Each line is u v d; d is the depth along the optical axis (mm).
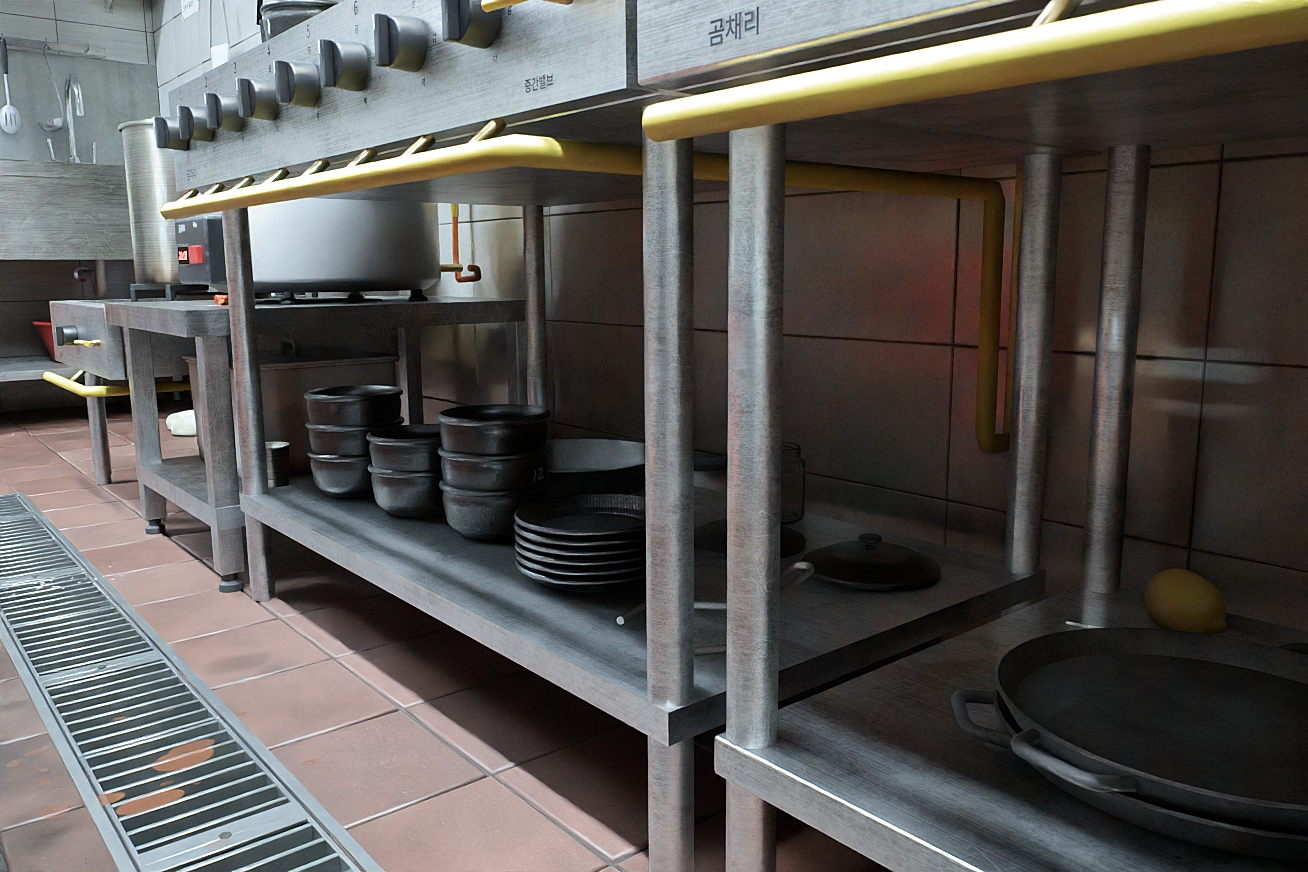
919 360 1310
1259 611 1024
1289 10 326
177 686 1233
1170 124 823
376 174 858
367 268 1710
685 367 733
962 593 1036
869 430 1386
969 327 1247
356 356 1880
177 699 1205
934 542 1323
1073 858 570
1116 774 596
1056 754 640
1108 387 1000
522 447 1223
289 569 1715
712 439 1637
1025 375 1068
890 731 728
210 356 1526
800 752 697
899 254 1315
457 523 1240
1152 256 1068
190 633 1414
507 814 937
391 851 879
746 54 558
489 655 1324
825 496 1462
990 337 1116
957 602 1009
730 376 672
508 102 751
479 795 971
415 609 1504
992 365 1123
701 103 541
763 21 546
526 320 1813
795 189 1441
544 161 717
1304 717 694
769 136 636
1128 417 1004
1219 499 1042
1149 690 739
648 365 737
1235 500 1030
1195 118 790
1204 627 878
